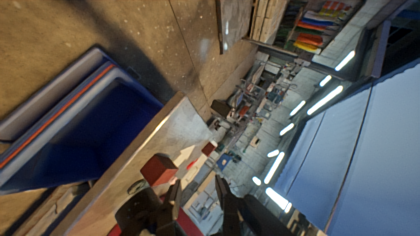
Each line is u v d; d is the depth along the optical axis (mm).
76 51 478
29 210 650
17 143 289
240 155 6104
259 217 69
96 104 510
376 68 1663
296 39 3256
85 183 739
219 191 103
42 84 447
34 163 356
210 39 1187
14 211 588
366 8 2138
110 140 646
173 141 261
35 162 359
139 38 662
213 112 2711
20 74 387
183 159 399
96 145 618
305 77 4412
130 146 181
